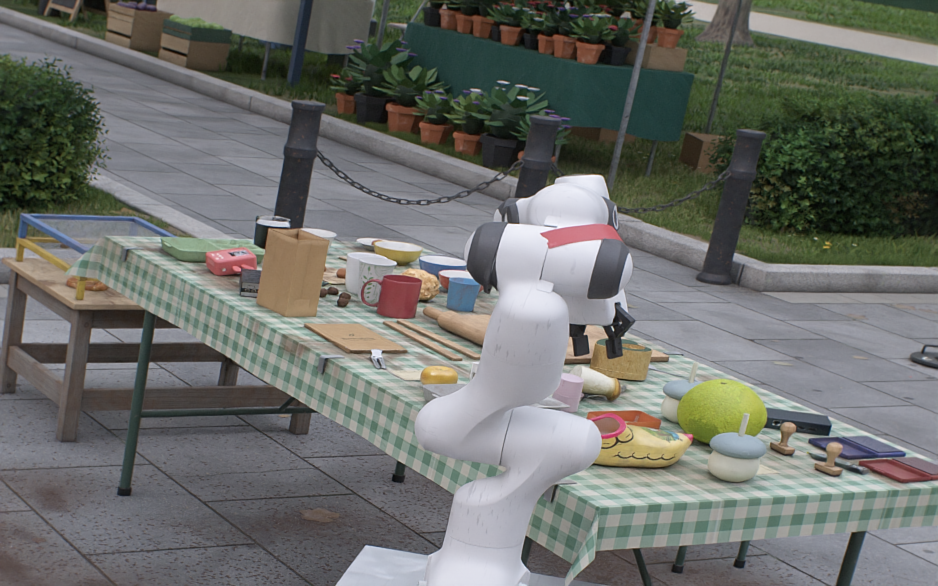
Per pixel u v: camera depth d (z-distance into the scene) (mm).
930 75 22697
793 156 9229
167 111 11743
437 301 4282
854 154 9303
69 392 4873
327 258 4608
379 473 5014
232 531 4427
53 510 4411
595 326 4171
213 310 4045
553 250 2575
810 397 6487
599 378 3562
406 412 3402
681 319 7501
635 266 8527
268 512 4592
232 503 4623
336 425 5405
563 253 2573
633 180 10506
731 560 4686
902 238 9634
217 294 4063
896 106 9456
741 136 8142
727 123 14421
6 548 4134
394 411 3436
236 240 4536
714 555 4706
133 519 4421
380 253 4622
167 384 5601
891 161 9355
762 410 3352
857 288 8576
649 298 7837
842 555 4838
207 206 8627
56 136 7277
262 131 11390
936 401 6673
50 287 4904
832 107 9355
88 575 4042
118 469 4767
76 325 4808
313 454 5103
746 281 8373
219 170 9704
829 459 3284
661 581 4473
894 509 3268
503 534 2756
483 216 9348
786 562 4725
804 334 7523
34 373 5085
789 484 3199
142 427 5144
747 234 9144
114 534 4307
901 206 9562
